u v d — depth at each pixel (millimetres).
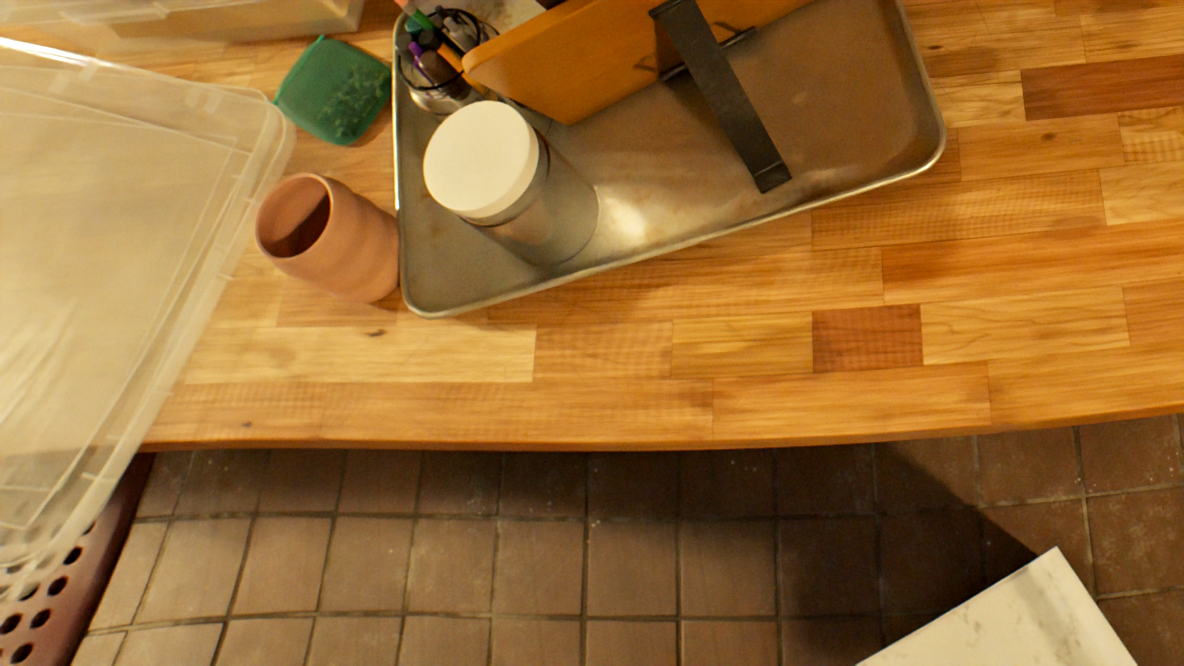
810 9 795
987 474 1432
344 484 1426
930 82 760
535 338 663
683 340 661
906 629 1312
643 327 666
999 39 777
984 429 640
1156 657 1274
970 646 558
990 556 1365
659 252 670
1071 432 1460
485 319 670
